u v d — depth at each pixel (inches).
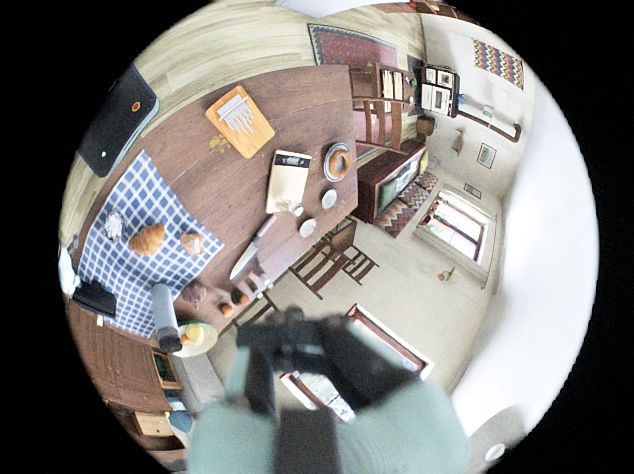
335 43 27.78
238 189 18.66
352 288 74.75
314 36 22.47
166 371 35.09
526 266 33.77
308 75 14.34
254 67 23.10
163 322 10.82
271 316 4.60
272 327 4.16
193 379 36.69
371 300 70.14
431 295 66.01
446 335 54.32
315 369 4.05
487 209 84.43
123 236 8.36
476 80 39.45
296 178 23.76
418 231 82.81
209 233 18.41
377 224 89.90
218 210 17.99
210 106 9.92
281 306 74.29
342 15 16.12
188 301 18.09
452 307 60.41
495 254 68.49
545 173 21.82
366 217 91.30
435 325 58.13
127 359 14.67
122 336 18.17
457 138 93.30
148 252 10.88
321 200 31.77
